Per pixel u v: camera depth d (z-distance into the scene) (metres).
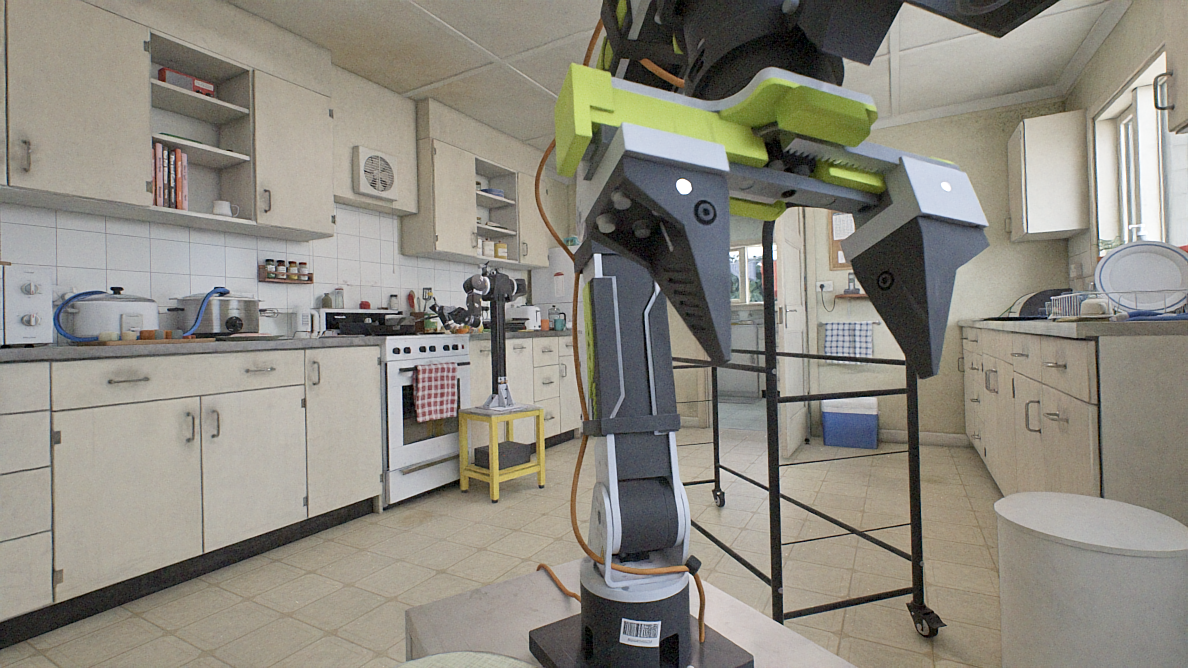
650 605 0.418
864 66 3.194
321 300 3.045
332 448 2.476
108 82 2.028
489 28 2.691
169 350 1.916
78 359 1.733
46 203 2.013
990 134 3.730
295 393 2.331
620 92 0.190
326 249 3.114
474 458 3.041
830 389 4.239
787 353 2.133
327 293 3.053
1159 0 2.255
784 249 3.663
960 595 1.776
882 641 1.532
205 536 2.016
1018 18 0.190
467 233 3.708
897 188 0.217
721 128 0.201
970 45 2.978
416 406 2.781
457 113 3.686
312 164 2.732
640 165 0.166
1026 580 1.043
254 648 1.575
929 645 1.508
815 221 4.290
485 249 4.021
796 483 3.053
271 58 2.587
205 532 2.017
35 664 1.524
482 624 0.527
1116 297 1.840
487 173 4.236
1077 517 1.015
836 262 4.206
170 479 1.925
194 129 2.541
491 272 3.462
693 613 0.537
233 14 2.443
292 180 2.639
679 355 4.859
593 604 0.433
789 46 0.208
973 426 3.379
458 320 2.837
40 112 1.864
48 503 1.649
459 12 2.550
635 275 0.466
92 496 1.739
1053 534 0.995
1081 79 3.205
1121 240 2.947
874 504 2.673
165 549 1.906
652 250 0.191
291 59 2.674
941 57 3.107
